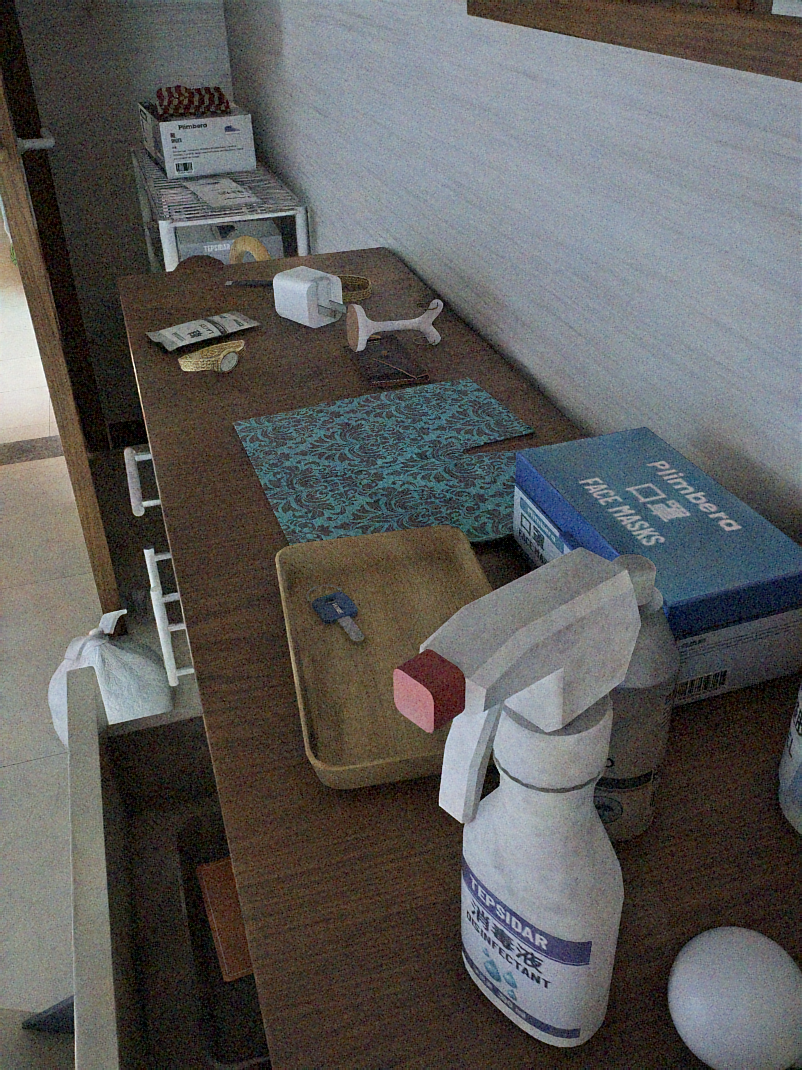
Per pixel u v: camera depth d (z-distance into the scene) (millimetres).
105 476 2697
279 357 990
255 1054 514
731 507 574
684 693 534
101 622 1728
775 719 530
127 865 593
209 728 535
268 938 423
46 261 2511
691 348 671
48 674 1986
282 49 1784
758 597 514
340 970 410
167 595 1002
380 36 1211
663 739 437
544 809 322
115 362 2714
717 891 438
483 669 261
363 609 619
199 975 531
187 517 726
